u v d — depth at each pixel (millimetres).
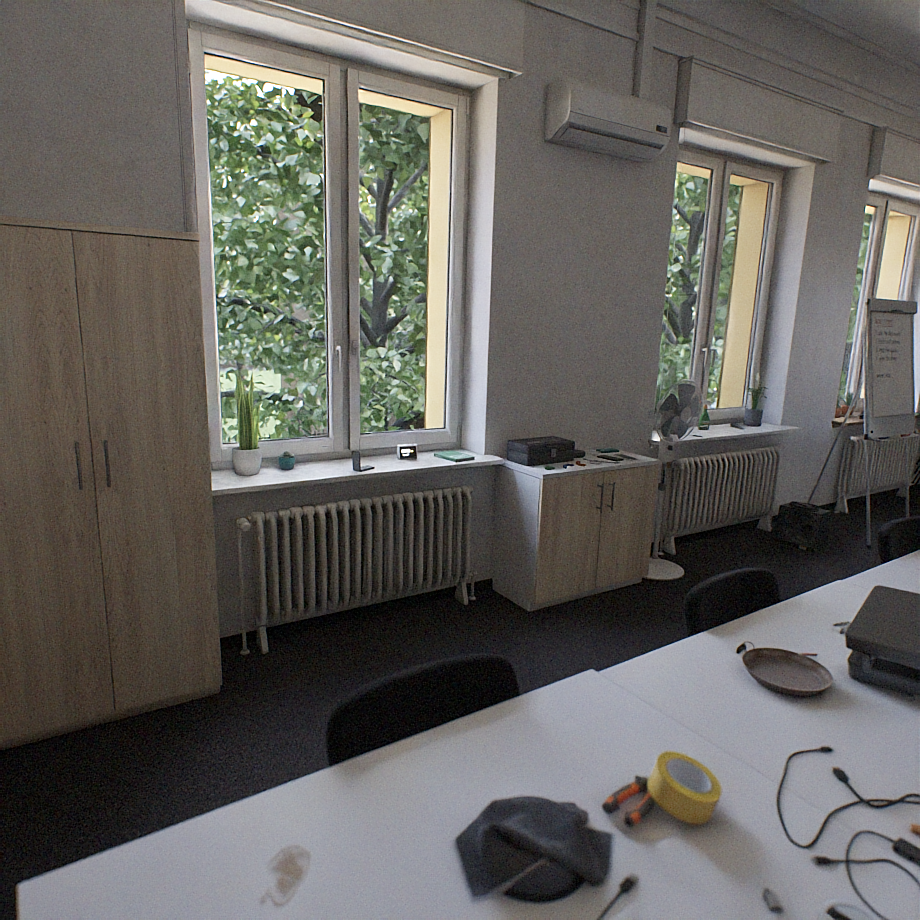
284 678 2934
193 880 1003
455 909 967
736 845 1104
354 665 3062
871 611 1643
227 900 970
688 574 4319
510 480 3728
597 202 3876
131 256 2274
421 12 2986
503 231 3567
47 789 2214
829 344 5484
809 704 1538
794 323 5162
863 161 5238
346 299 3416
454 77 3382
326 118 3182
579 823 1068
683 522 4665
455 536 3667
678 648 1786
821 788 1256
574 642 3349
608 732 1399
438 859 1056
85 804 2152
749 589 2112
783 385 5278
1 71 2327
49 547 2312
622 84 3807
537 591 3625
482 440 3788
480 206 3601
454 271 3700
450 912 962
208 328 3063
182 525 2541
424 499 3505
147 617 2537
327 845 1077
